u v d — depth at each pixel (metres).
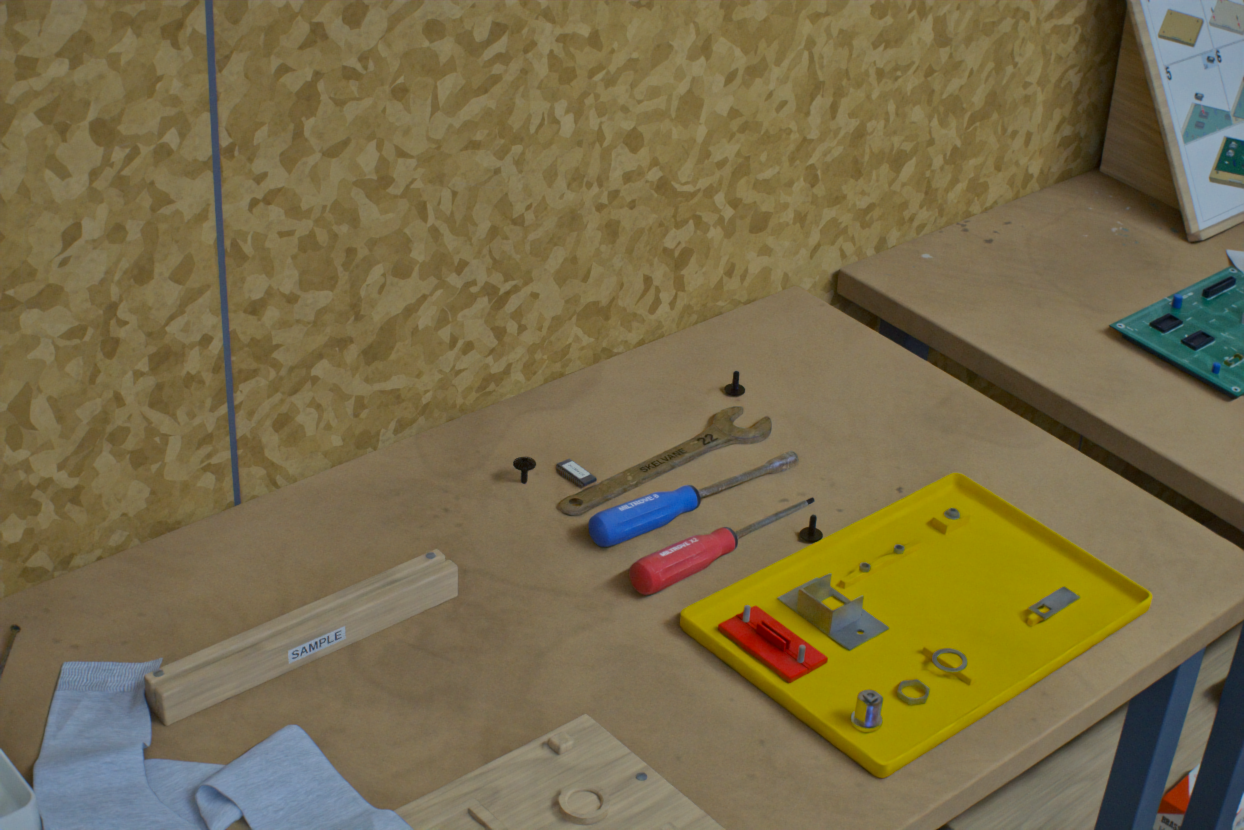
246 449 1.601
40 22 1.301
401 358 1.670
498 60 1.590
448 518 1.609
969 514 1.626
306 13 1.445
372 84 1.517
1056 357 1.874
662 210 1.801
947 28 1.957
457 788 1.328
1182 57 2.092
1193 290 1.976
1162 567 1.595
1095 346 1.895
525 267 1.718
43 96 1.329
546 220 1.709
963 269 2.014
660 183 1.783
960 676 1.460
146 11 1.354
